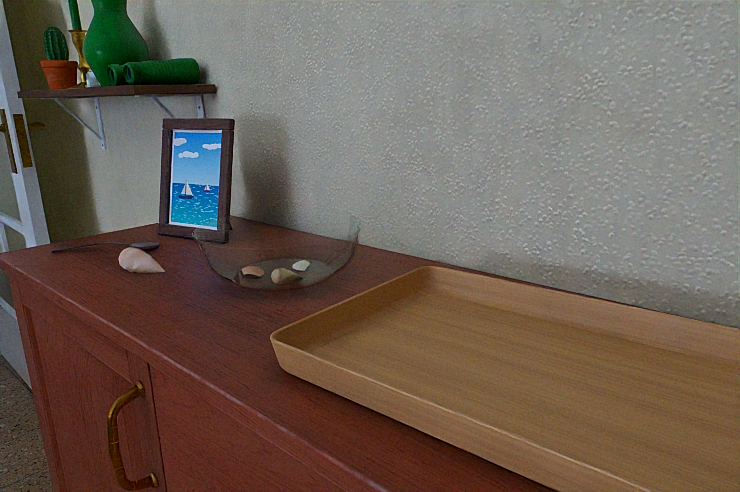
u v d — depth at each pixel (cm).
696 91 58.4
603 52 63.8
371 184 93.3
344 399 47.5
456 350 55.0
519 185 74.6
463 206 81.5
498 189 76.9
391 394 42.7
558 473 34.9
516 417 43.6
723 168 58.3
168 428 62.6
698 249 61.5
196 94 121.1
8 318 219.1
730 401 45.1
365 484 37.7
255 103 110.2
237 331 61.8
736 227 58.6
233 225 112.7
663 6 58.8
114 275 82.8
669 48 59.3
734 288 60.0
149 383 63.6
